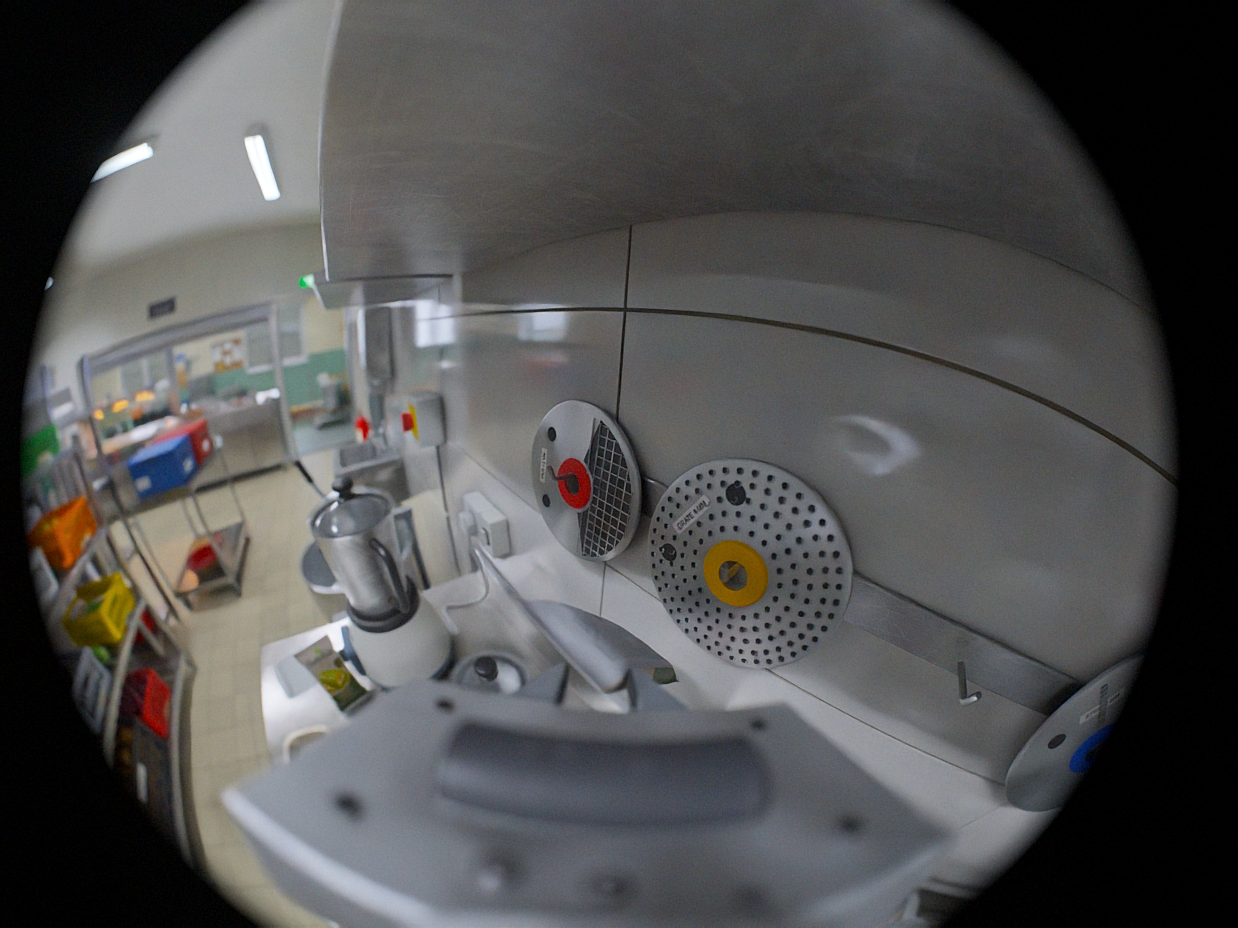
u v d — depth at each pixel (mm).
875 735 175
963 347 115
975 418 118
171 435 1015
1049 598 72
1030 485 90
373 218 194
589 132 111
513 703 91
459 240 312
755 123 84
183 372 3008
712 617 270
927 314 127
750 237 199
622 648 180
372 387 1566
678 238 242
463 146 115
